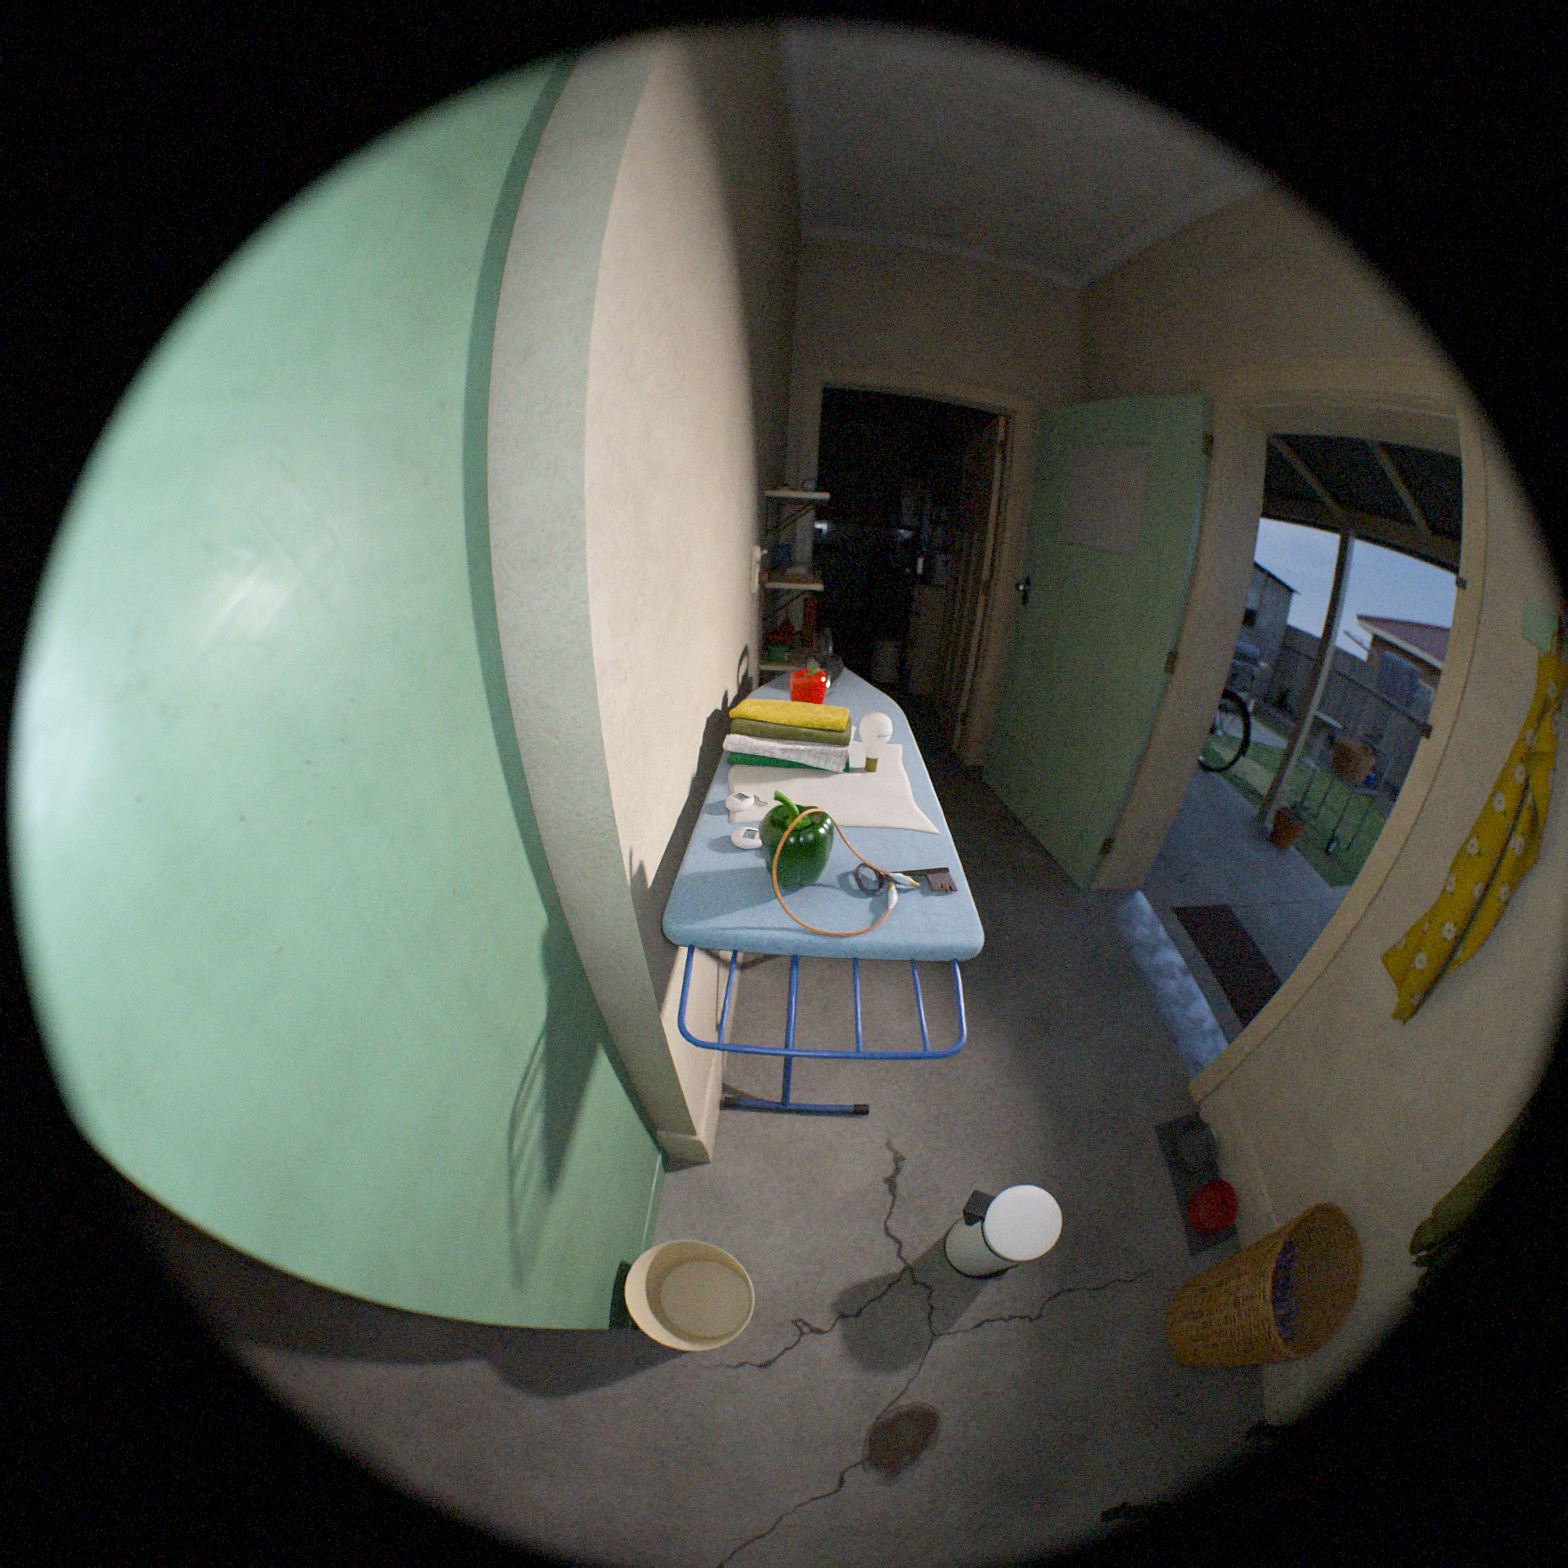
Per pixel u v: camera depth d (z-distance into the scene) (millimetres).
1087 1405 354
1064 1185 912
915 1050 1315
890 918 562
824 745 871
